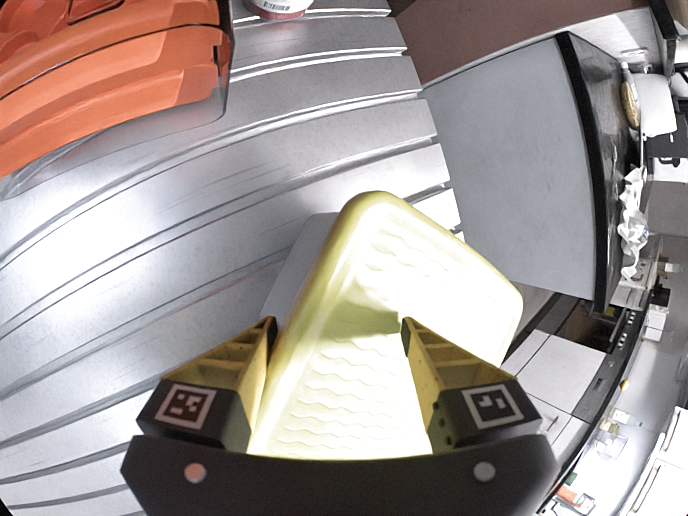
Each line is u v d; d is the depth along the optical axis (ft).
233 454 0.194
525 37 1.154
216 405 0.265
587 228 1.482
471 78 1.762
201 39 0.312
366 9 0.739
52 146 0.329
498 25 1.247
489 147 1.954
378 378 0.520
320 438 0.483
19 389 0.396
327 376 0.471
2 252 0.370
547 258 1.886
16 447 0.342
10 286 0.391
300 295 0.443
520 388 0.287
